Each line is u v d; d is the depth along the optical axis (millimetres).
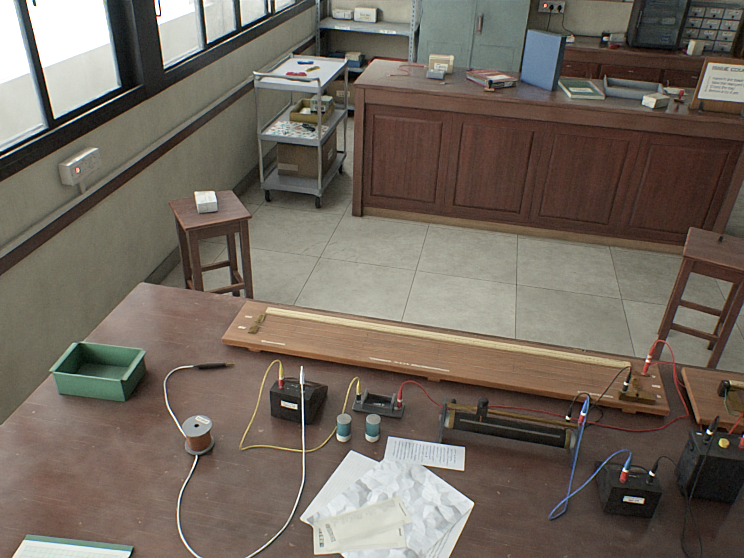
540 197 4091
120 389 1515
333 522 1272
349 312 3428
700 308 3207
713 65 3586
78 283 2855
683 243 4062
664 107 3742
